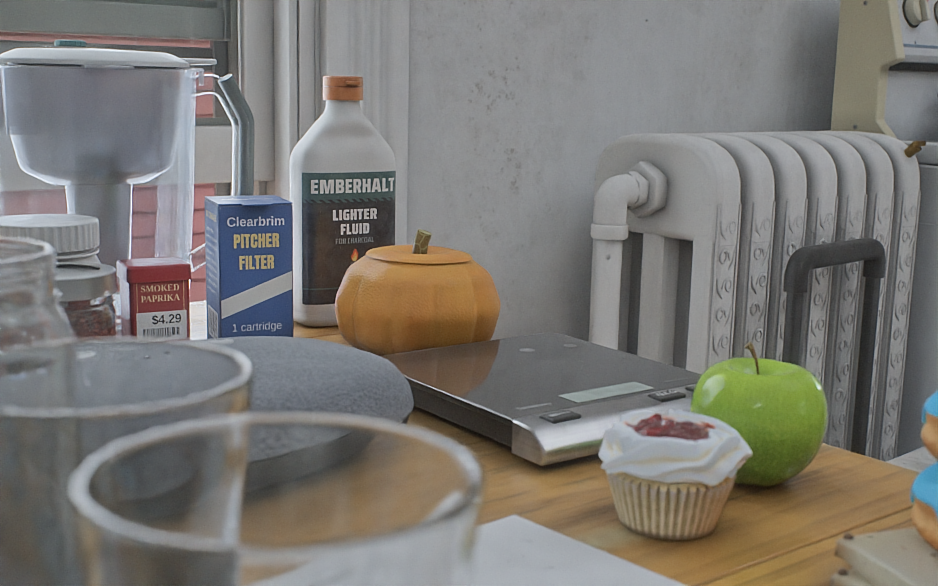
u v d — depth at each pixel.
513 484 0.683
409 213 1.451
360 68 1.354
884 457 1.717
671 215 1.456
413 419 0.809
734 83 1.790
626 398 0.774
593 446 0.720
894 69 1.785
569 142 1.598
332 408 0.649
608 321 1.452
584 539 0.603
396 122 1.395
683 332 1.555
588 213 1.642
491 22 1.483
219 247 0.954
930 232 1.697
